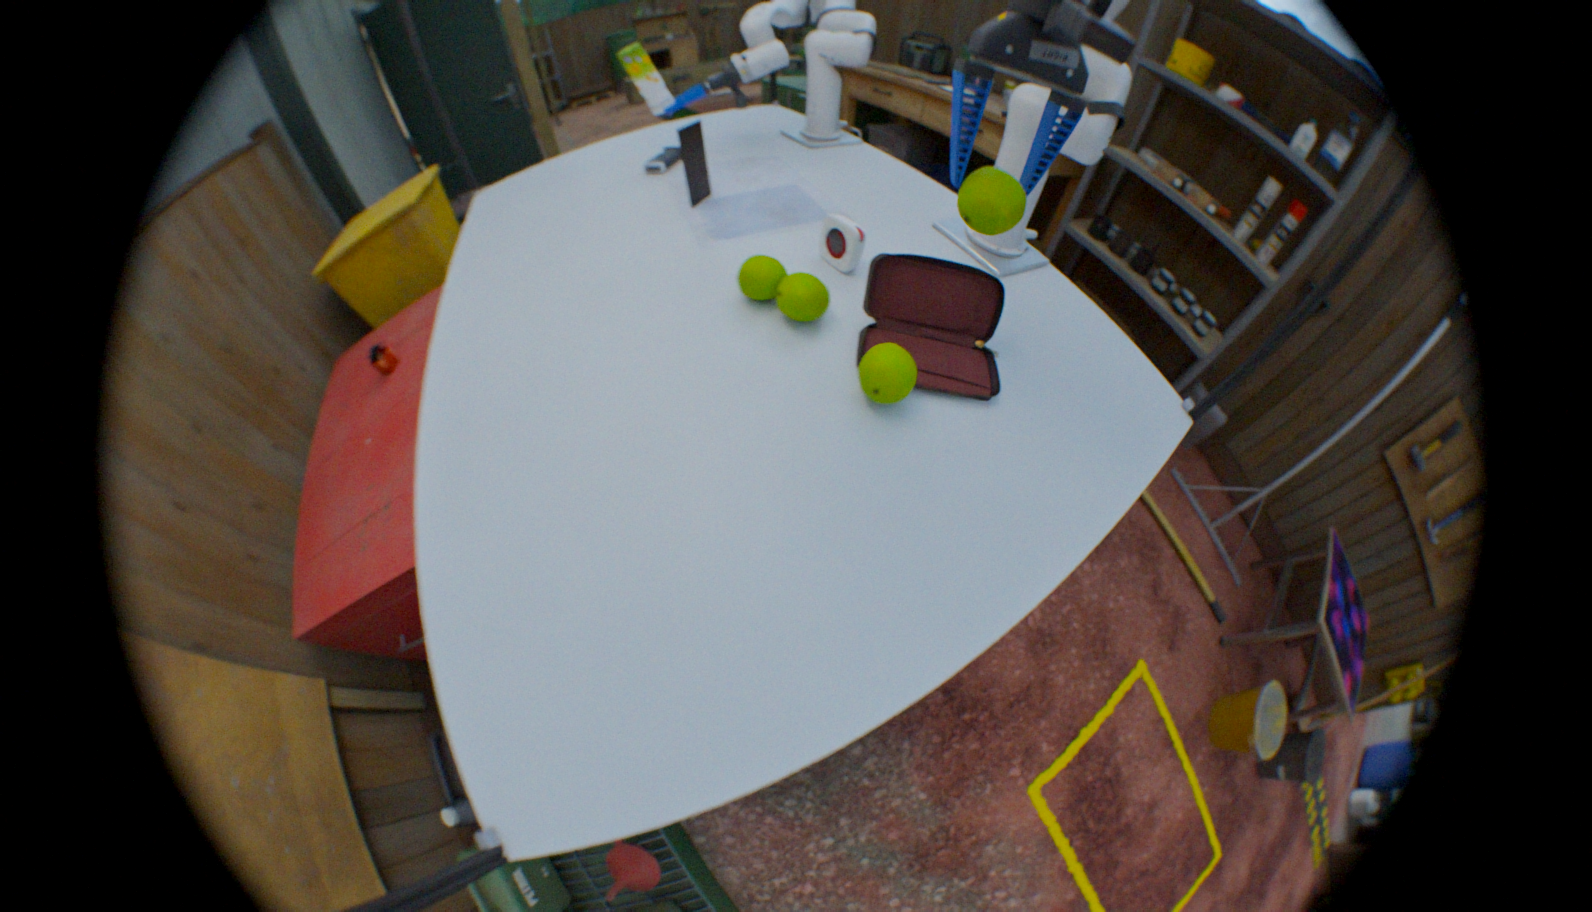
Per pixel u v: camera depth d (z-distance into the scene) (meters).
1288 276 0.517
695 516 0.377
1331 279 0.152
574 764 0.257
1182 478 1.286
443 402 0.446
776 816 0.790
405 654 0.694
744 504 0.384
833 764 0.867
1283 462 0.897
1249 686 0.790
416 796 0.493
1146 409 0.460
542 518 0.370
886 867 0.702
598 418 0.431
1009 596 0.340
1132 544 1.152
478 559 0.343
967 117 0.235
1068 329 0.531
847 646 0.322
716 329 0.499
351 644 0.511
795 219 0.644
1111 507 0.384
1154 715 0.835
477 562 0.342
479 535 0.356
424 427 0.425
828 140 0.870
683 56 4.651
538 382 0.459
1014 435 0.429
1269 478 0.987
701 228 0.629
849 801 0.811
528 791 0.236
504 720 0.267
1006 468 0.407
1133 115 0.909
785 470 0.403
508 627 0.313
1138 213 1.183
